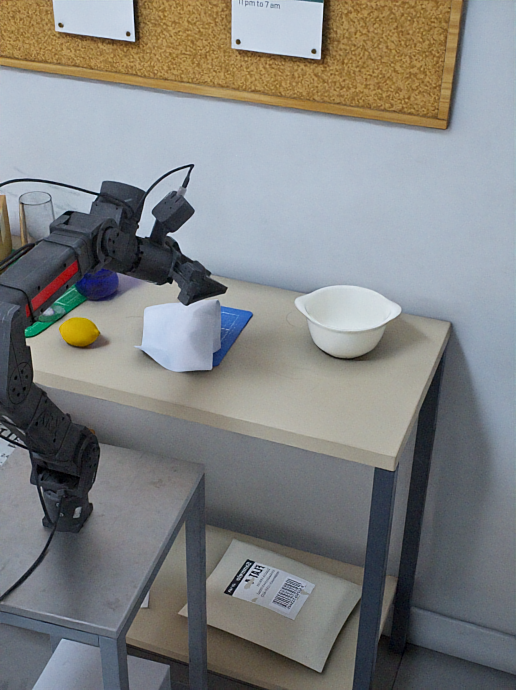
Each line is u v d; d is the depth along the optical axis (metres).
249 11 1.547
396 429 1.454
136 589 1.288
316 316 1.650
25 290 1.118
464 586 2.015
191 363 1.554
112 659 1.262
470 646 2.076
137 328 1.678
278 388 1.537
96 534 1.373
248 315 1.715
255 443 2.023
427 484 1.883
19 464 1.496
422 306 1.725
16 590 1.284
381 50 1.519
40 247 1.209
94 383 1.542
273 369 1.581
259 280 1.819
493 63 1.478
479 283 1.665
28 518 1.397
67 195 1.878
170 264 1.383
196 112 1.693
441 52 1.489
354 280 1.748
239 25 1.564
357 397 1.520
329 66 1.561
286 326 1.692
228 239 1.799
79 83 1.746
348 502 2.013
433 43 1.486
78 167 1.837
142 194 1.347
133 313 1.720
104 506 1.421
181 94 1.686
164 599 1.964
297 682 1.803
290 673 1.819
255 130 1.670
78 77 1.741
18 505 1.420
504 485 1.854
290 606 1.887
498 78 1.486
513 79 1.479
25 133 1.841
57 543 1.357
